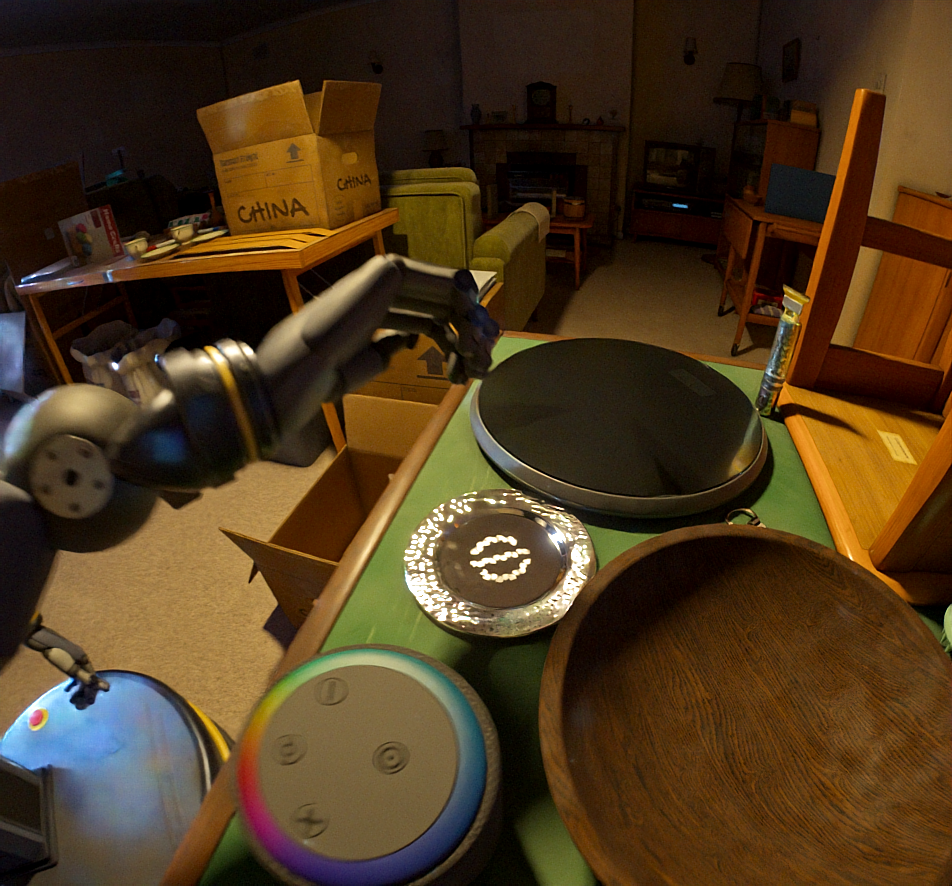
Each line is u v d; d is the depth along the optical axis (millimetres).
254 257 1075
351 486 1232
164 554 1243
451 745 142
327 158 1086
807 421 470
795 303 424
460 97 3823
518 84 3397
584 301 2695
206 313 2145
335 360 210
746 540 284
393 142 4270
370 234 1440
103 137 3047
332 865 110
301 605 939
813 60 1778
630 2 2703
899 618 223
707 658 272
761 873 159
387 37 3558
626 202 4060
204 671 957
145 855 449
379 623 322
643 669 263
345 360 246
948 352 444
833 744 213
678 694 257
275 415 193
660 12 2865
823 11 1536
